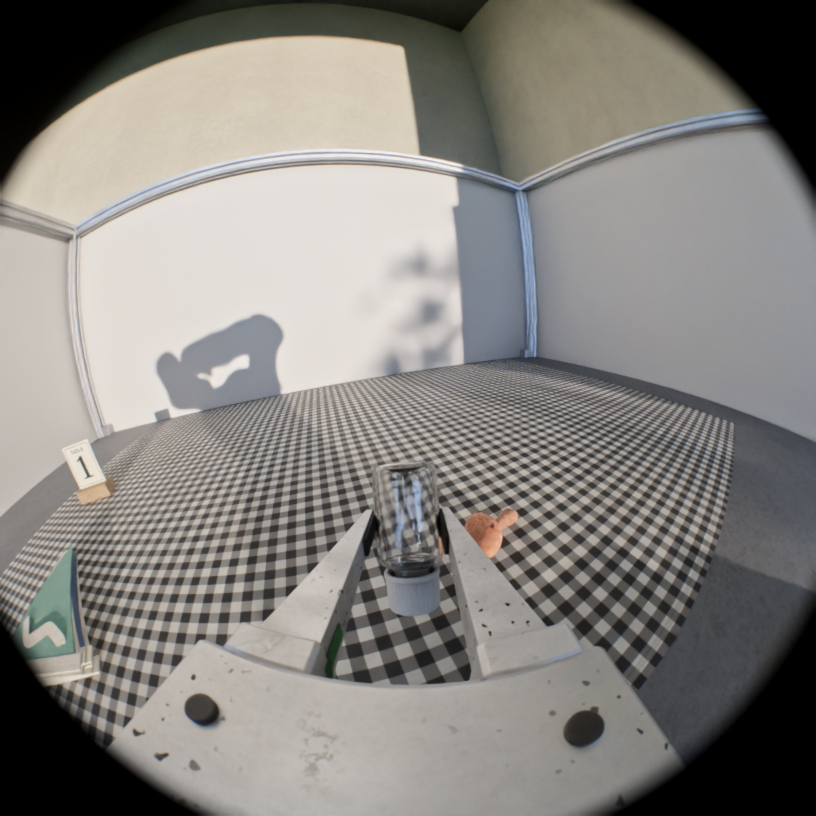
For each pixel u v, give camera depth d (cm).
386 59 49.4
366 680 8.6
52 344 24.7
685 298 37.9
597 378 63.3
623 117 27.8
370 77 53.8
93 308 38.0
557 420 39.6
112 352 46.2
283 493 27.0
